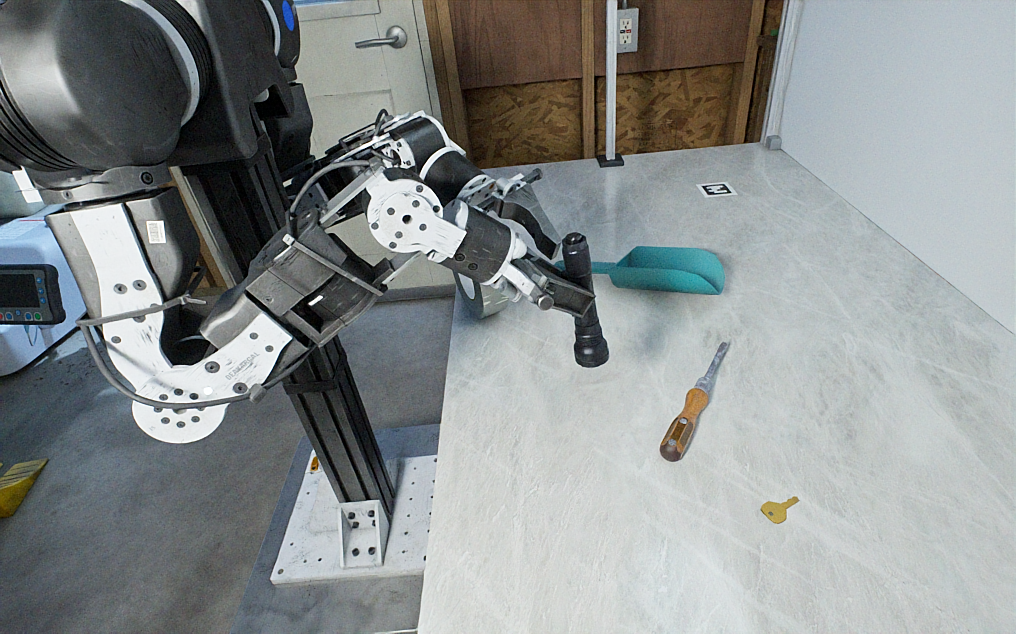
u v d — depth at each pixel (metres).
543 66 1.721
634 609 0.493
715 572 0.514
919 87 0.870
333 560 0.801
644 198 1.185
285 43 0.585
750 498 0.573
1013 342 0.728
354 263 0.423
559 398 0.716
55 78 0.293
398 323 2.091
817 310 0.819
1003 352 0.715
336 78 1.729
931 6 0.830
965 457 0.591
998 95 0.730
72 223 0.344
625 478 0.607
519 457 0.643
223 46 0.433
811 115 1.194
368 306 0.424
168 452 1.649
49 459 1.668
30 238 2.161
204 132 0.440
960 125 0.796
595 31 1.667
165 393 0.387
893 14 0.913
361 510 0.804
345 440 0.736
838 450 0.613
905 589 0.487
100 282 0.355
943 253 0.852
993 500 0.548
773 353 0.751
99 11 0.318
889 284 0.856
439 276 2.170
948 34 0.803
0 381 2.010
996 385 0.670
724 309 0.841
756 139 1.786
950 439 0.612
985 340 0.736
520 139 1.945
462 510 0.592
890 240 0.961
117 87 0.322
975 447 0.600
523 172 1.366
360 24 1.642
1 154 0.340
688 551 0.532
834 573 0.503
